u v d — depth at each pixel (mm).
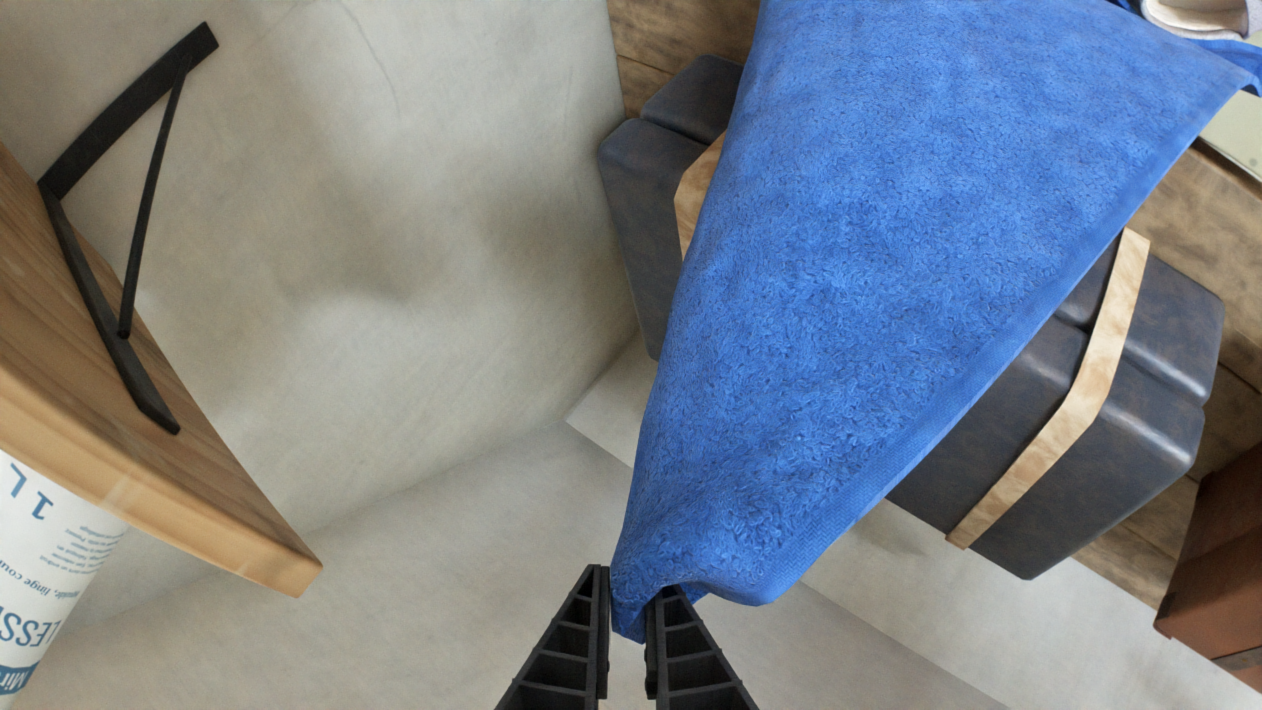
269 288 440
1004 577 752
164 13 274
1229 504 402
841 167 180
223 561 174
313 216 444
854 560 794
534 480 800
